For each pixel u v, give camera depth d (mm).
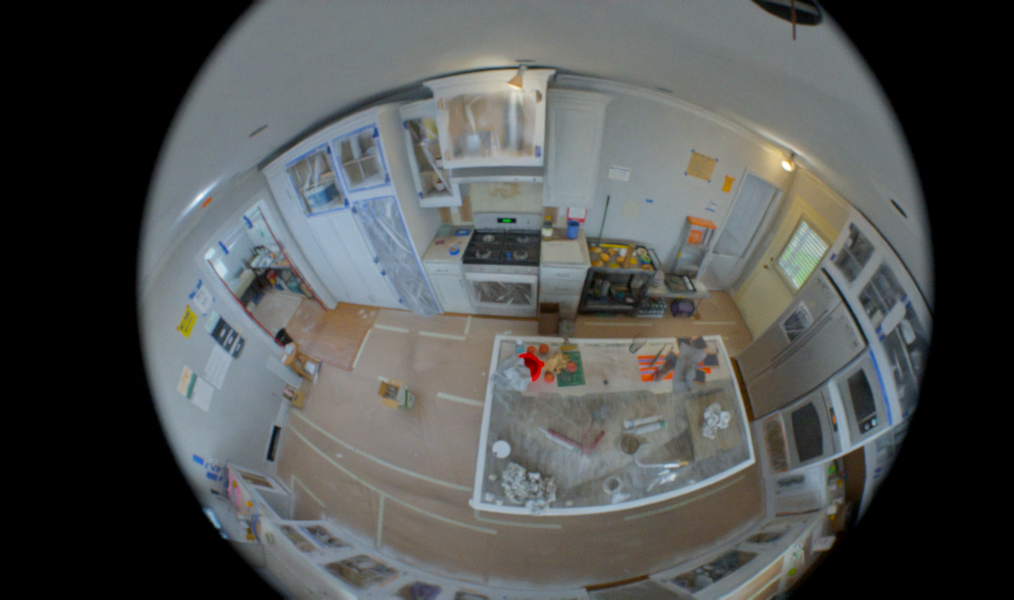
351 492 1097
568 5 206
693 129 1500
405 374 2145
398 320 2638
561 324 2442
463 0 167
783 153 1184
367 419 1712
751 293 2537
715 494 1133
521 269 2137
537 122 1240
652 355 1421
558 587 703
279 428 1214
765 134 883
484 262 2128
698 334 2549
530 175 1630
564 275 2181
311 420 1494
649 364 1370
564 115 1363
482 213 2342
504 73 965
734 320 2680
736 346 2362
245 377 908
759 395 1569
